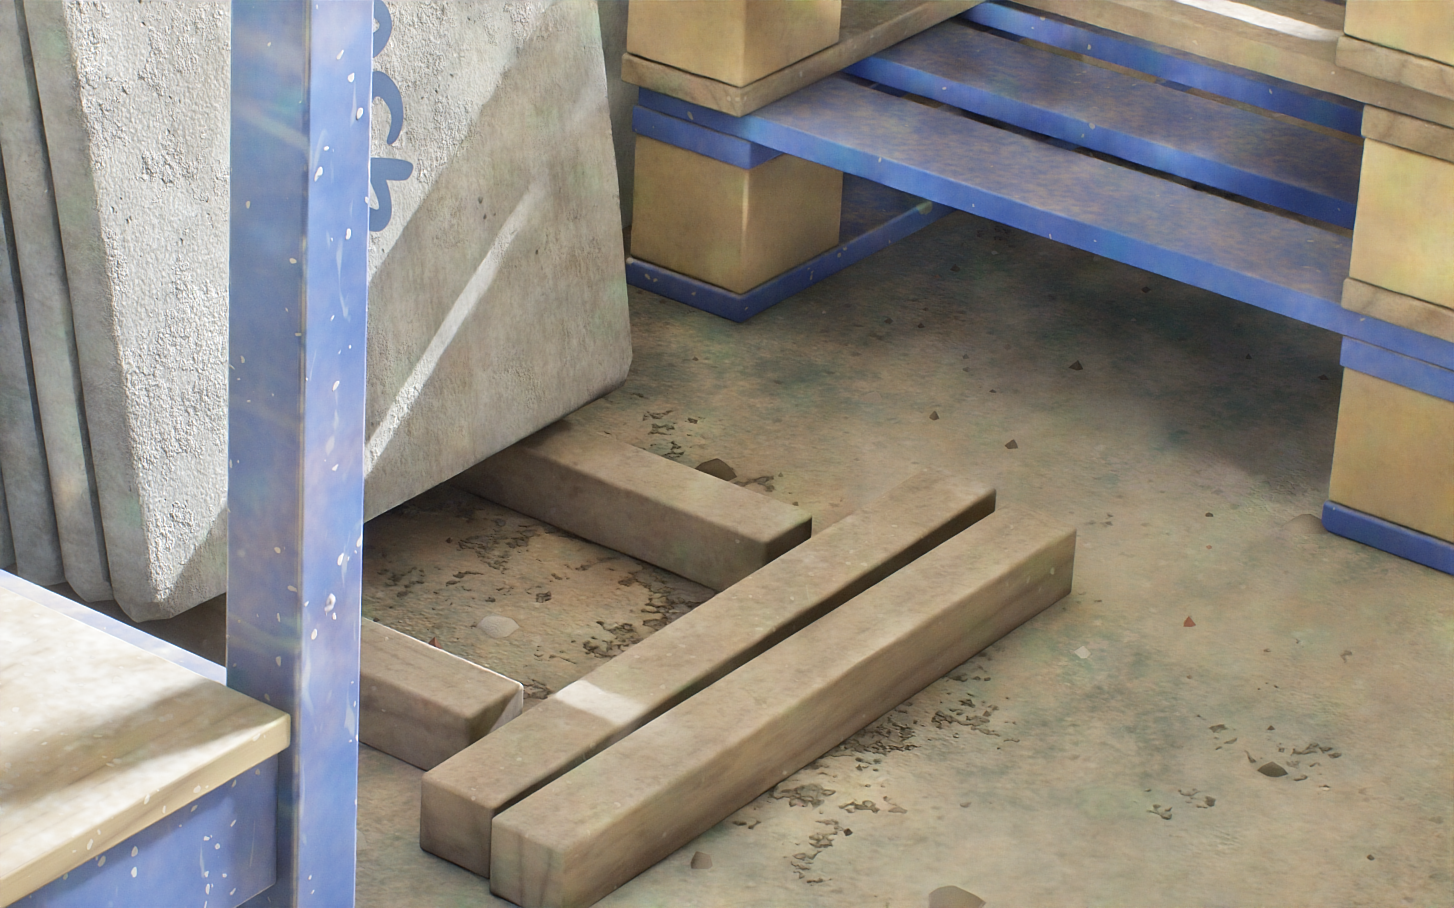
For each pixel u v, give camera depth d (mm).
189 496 2391
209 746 1866
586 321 2664
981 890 2286
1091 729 2450
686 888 2271
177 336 2371
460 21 2540
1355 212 2792
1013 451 2775
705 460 2738
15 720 1877
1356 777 2418
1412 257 2594
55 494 2394
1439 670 2538
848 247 3021
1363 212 2604
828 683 2388
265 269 1826
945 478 2629
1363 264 2615
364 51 1805
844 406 2822
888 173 2817
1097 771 2407
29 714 1882
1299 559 2659
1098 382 2879
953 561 2529
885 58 2984
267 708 1899
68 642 1943
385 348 2513
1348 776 2418
